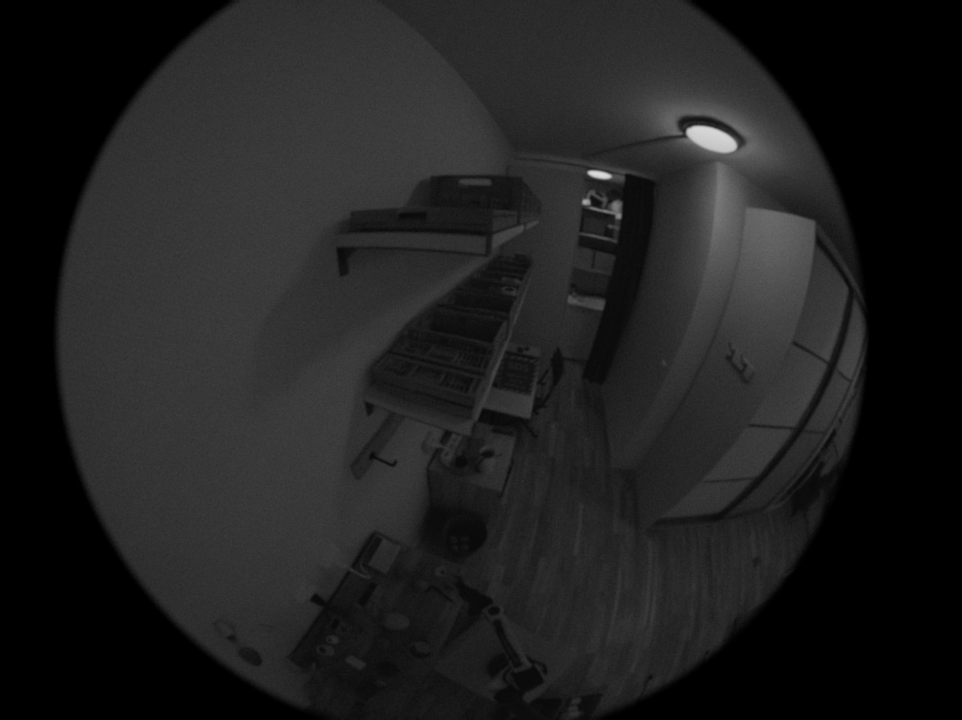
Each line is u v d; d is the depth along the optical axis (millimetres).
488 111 1055
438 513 1553
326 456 507
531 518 1508
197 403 211
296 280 372
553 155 1890
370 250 549
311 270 399
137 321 113
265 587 246
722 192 719
